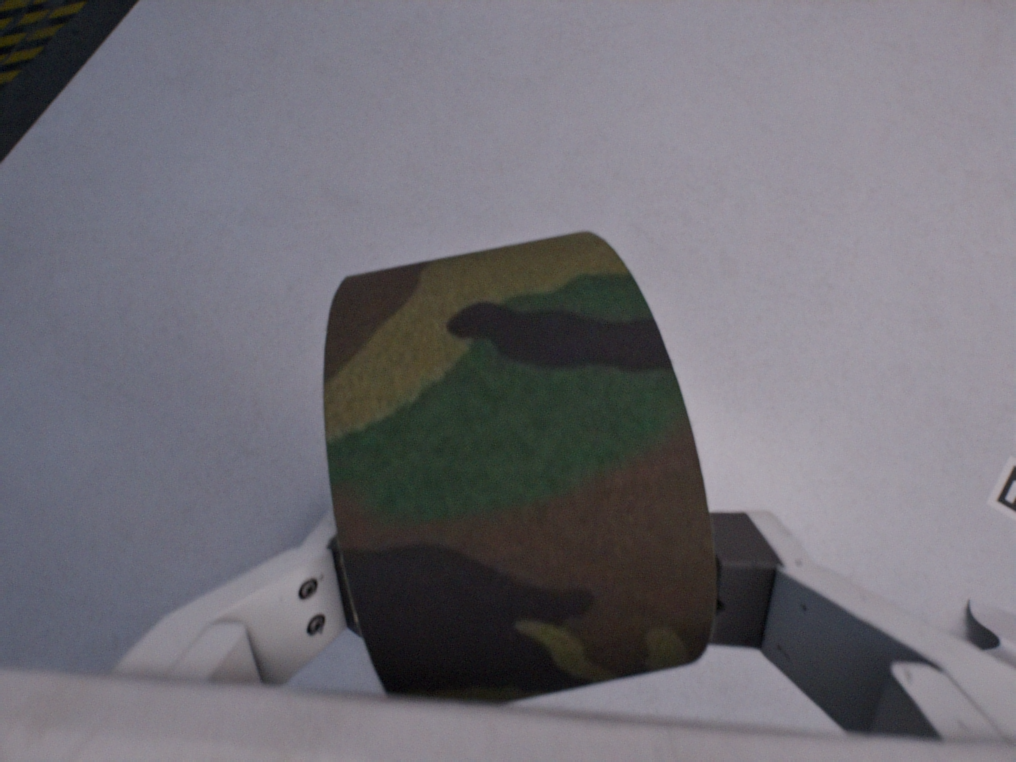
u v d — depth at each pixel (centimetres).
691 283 43.2
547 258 8.2
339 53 47.4
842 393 41.5
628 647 7.1
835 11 46.8
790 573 6.6
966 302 42.3
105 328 43.9
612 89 46.1
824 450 40.8
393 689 6.9
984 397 41.1
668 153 45.1
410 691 7.0
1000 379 41.3
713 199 44.3
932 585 39.1
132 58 47.9
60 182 46.1
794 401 41.5
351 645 39.5
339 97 46.7
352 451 6.4
